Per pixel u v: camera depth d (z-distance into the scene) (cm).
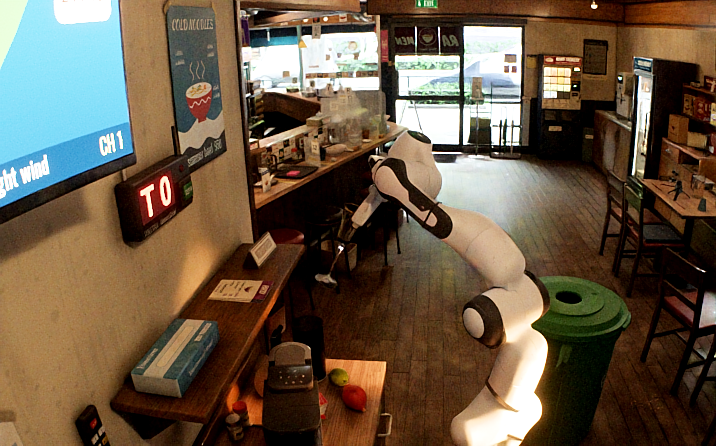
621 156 624.4
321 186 484.4
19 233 71.4
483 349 330.7
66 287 83.4
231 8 154.9
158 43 112.4
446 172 741.6
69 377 82.7
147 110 109.9
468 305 111.8
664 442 231.4
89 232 90.4
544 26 765.2
